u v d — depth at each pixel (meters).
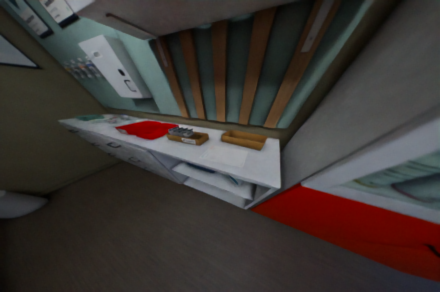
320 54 0.293
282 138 0.576
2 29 0.645
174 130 0.499
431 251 0.289
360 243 0.452
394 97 0.149
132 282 0.561
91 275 0.580
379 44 0.219
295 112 0.433
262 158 0.407
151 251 0.671
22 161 0.861
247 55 0.354
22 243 0.697
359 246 0.487
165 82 0.568
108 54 0.497
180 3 0.247
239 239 0.732
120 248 0.681
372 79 0.199
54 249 0.673
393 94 0.152
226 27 0.313
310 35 0.262
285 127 0.501
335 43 0.270
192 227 0.793
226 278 0.577
